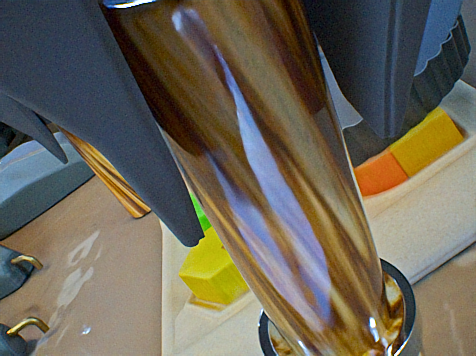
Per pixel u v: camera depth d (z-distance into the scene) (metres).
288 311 0.140
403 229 0.302
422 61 0.337
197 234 0.110
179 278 0.391
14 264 0.557
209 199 0.123
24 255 0.550
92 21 0.075
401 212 0.307
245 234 0.126
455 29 0.329
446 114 0.317
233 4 0.097
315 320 0.141
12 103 0.458
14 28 0.071
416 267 0.298
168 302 0.375
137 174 0.094
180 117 0.109
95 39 0.077
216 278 0.331
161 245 0.469
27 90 0.077
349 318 0.142
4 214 0.658
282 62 0.106
